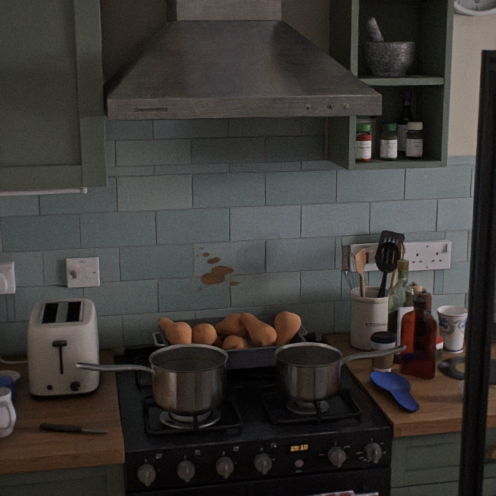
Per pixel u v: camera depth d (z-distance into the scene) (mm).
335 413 2104
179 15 2108
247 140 2443
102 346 2492
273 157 2468
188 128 2403
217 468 1947
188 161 2423
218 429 2000
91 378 2170
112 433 1980
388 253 2562
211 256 2497
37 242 2391
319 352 2191
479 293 1361
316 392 2062
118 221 2422
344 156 2344
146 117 1903
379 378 2259
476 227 1356
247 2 2133
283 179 2488
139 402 2168
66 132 2041
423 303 2253
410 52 2325
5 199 2349
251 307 2555
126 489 1939
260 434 1996
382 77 2334
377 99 1996
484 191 1325
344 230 2559
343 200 2538
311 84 1995
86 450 1900
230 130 2427
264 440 1977
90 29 1993
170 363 2138
